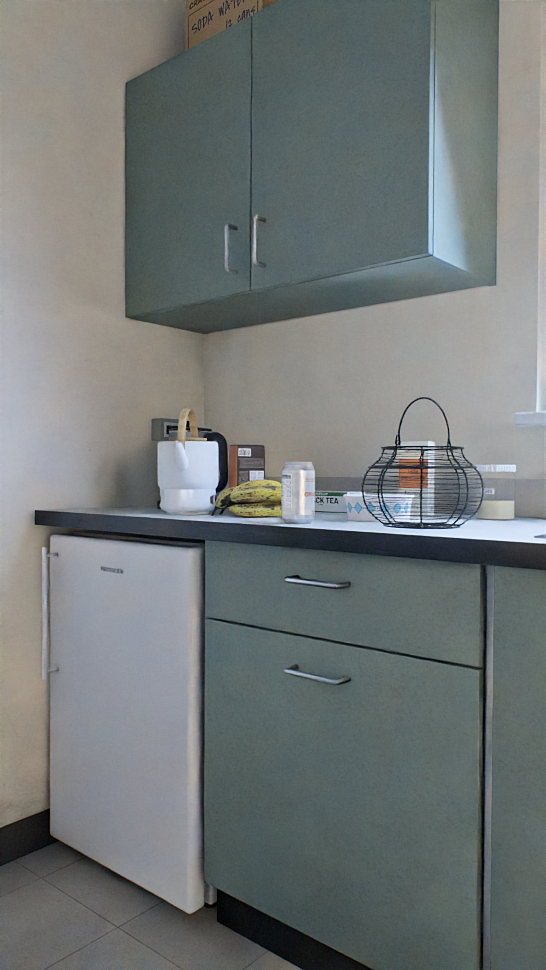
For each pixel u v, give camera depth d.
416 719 1.251
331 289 1.801
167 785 1.649
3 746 1.887
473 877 1.187
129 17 2.154
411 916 1.262
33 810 1.955
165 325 2.251
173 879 1.639
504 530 1.305
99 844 1.815
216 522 1.497
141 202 2.089
